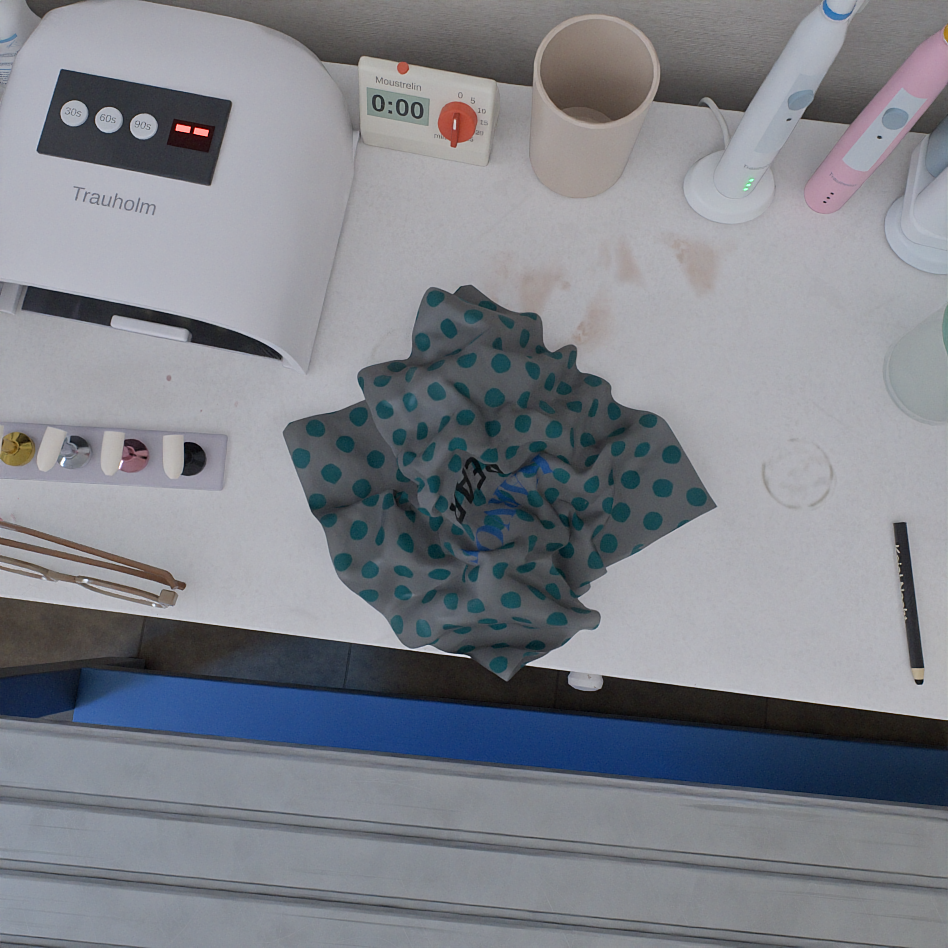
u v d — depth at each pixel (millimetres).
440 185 606
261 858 541
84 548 538
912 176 582
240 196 508
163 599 528
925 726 1288
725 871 542
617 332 590
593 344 588
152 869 539
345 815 545
